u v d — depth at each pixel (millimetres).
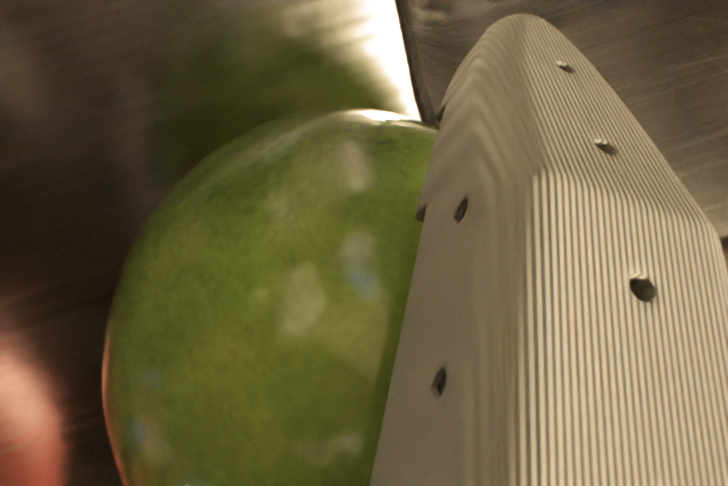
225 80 85
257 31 82
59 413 109
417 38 237
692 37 207
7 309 96
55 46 78
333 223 50
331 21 84
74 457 115
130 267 60
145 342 52
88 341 102
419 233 50
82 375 106
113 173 88
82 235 92
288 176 54
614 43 216
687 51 201
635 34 218
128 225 93
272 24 82
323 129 60
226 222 53
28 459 113
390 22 86
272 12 82
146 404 51
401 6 88
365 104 91
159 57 81
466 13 253
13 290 94
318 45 85
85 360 104
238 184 56
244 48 83
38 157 85
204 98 86
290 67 86
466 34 244
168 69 82
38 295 96
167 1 78
